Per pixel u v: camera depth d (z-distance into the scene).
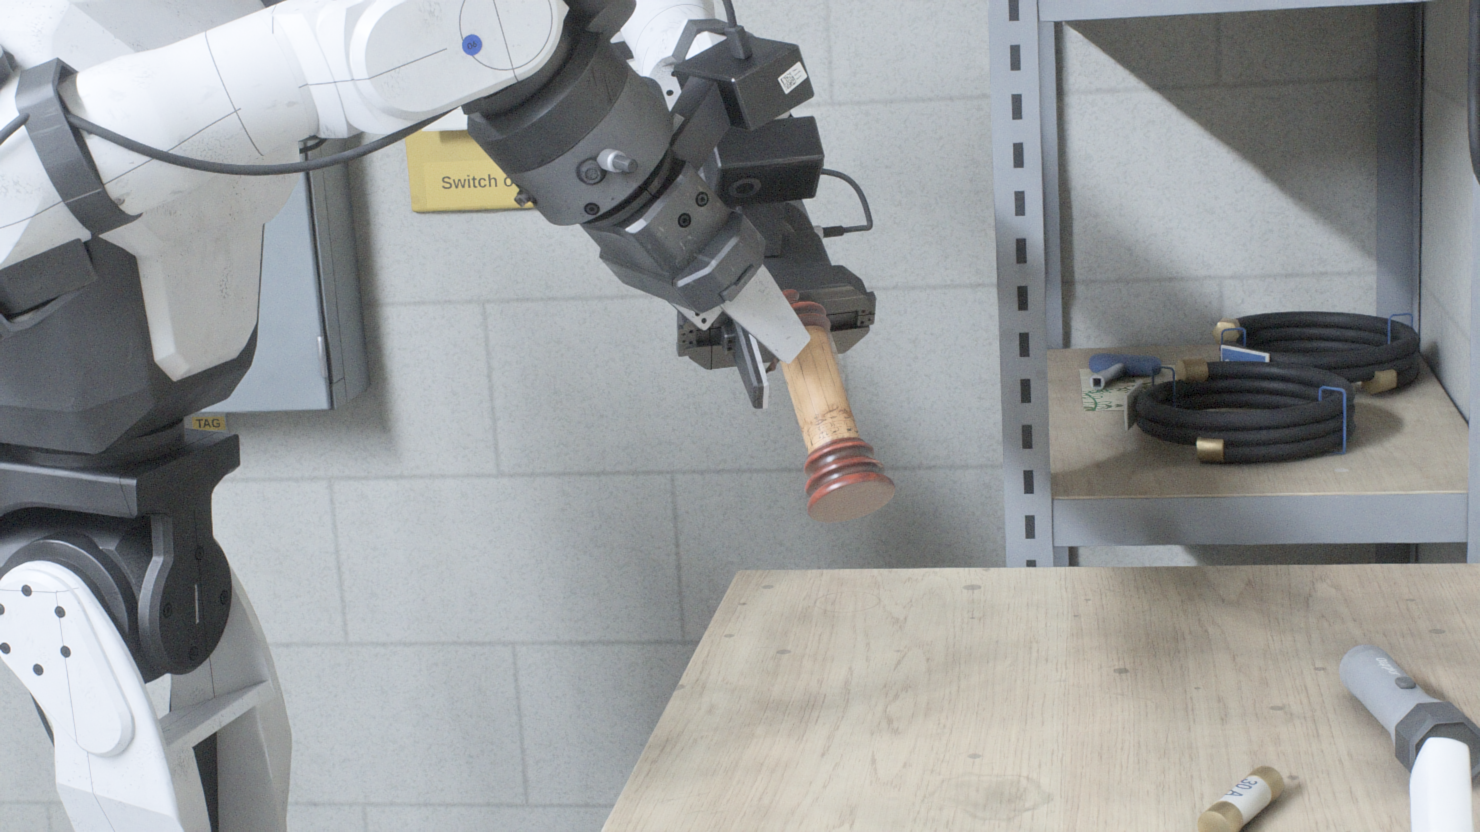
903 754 1.398
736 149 1.316
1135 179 2.326
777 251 1.376
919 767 1.376
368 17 1.040
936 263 2.381
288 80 1.055
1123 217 2.338
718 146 1.316
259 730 1.617
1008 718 1.448
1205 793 1.311
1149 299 2.353
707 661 1.592
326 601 2.589
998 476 2.425
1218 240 2.327
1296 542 1.763
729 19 1.188
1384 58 2.237
